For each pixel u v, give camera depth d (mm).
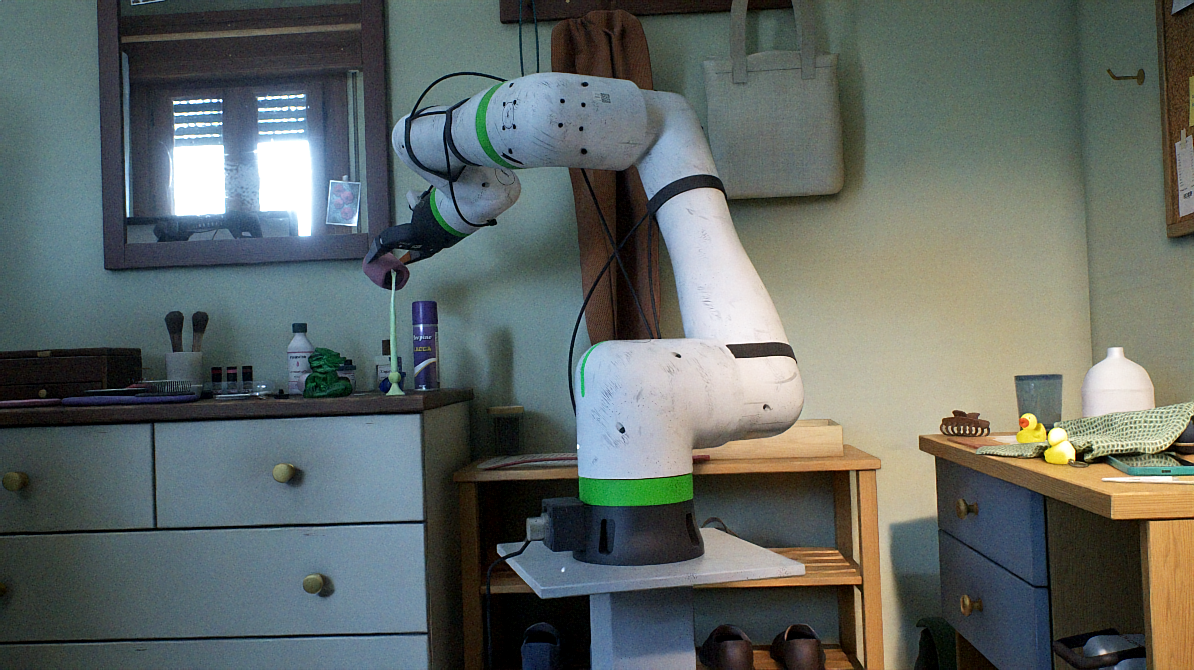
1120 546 1363
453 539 2021
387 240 1982
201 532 1815
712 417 1296
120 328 2302
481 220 1902
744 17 2098
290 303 2282
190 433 1819
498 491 2200
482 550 2248
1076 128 2196
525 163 1494
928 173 2211
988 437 1706
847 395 2211
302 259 2260
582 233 2149
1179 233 1765
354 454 1803
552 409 2245
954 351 2201
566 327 2247
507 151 1487
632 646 1253
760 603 2213
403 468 1797
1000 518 1495
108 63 2292
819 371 2216
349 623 1797
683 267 1448
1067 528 1368
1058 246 2193
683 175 1480
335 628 1798
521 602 2241
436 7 2276
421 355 2024
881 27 2222
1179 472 1175
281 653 1803
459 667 2031
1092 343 2180
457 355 2259
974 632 1646
